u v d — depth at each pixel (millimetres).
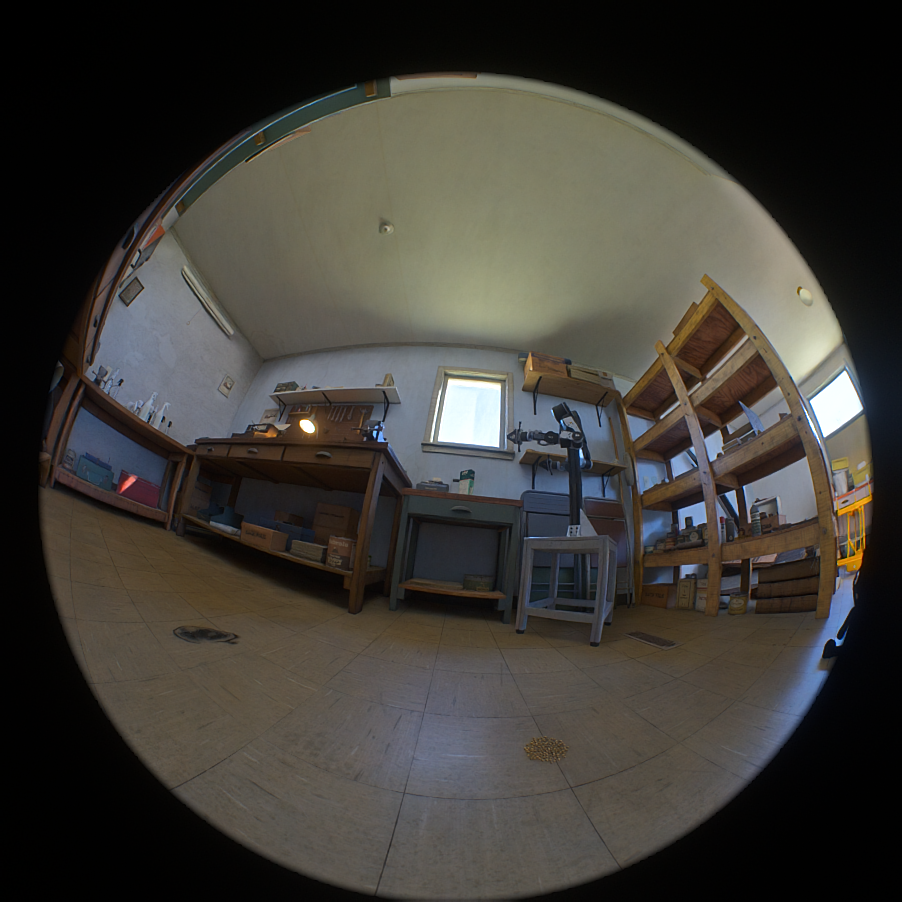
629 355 1863
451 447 1896
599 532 1568
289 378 2221
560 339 1956
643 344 1658
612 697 344
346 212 808
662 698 262
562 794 105
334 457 1162
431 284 1564
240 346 1853
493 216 906
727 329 700
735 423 1973
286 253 1021
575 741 224
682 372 1336
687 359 1187
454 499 1328
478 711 360
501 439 1986
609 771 121
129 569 237
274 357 2332
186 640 224
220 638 327
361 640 677
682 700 217
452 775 169
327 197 627
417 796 119
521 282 1446
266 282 1247
